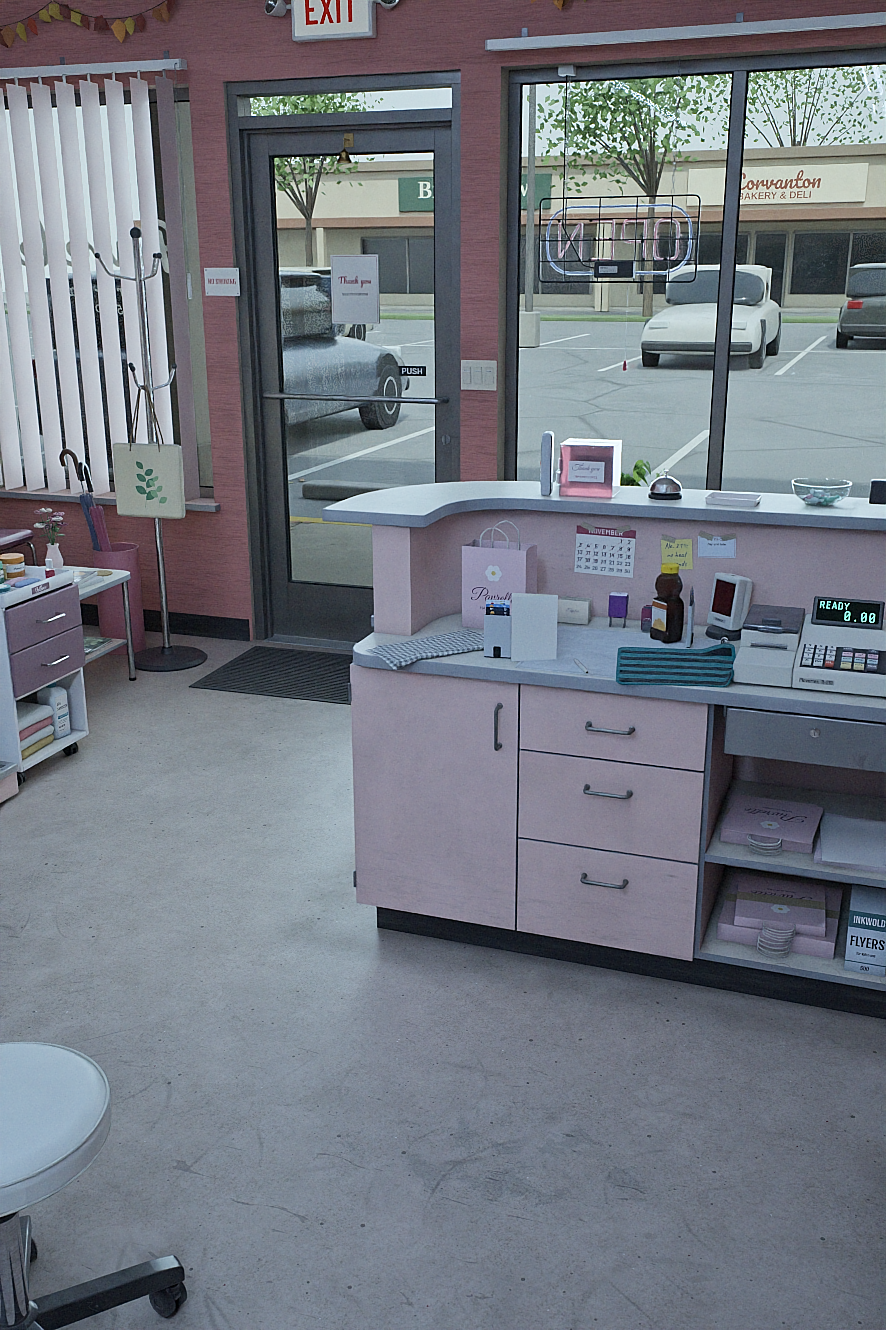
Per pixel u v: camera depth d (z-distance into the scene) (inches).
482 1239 86.51
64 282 214.20
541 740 111.78
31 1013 112.79
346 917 128.93
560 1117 98.71
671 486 122.28
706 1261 84.62
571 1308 80.87
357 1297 81.77
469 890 118.73
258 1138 96.51
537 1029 109.98
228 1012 112.69
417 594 120.66
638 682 106.23
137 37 199.44
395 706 115.75
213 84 197.46
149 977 118.30
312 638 224.96
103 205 207.42
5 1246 71.56
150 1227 87.77
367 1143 95.89
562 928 116.52
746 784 125.22
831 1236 86.80
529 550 120.00
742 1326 79.54
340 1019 111.55
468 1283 82.83
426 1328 79.40
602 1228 87.46
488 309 192.97
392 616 120.17
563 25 178.04
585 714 109.65
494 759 113.89
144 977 118.31
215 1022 111.23
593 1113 99.16
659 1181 91.88
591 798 111.76
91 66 199.29
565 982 117.14
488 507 124.39
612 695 108.31
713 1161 93.91
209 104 198.60
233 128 199.41
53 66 201.44
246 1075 103.96
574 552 125.43
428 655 112.88
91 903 132.07
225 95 197.89
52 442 222.35
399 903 121.80
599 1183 91.69
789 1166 93.41
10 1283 72.34
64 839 146.83
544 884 115.84
